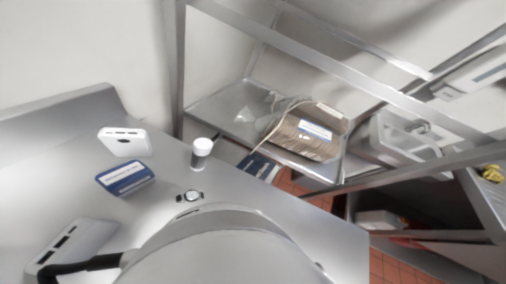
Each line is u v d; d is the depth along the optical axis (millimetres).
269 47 904
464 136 260
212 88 729
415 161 748
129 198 284
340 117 600
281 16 776
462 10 571
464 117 814
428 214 1507
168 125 642
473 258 714
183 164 354
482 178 782
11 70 212
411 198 1425
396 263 1287
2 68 205
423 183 1243
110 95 318
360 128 999
